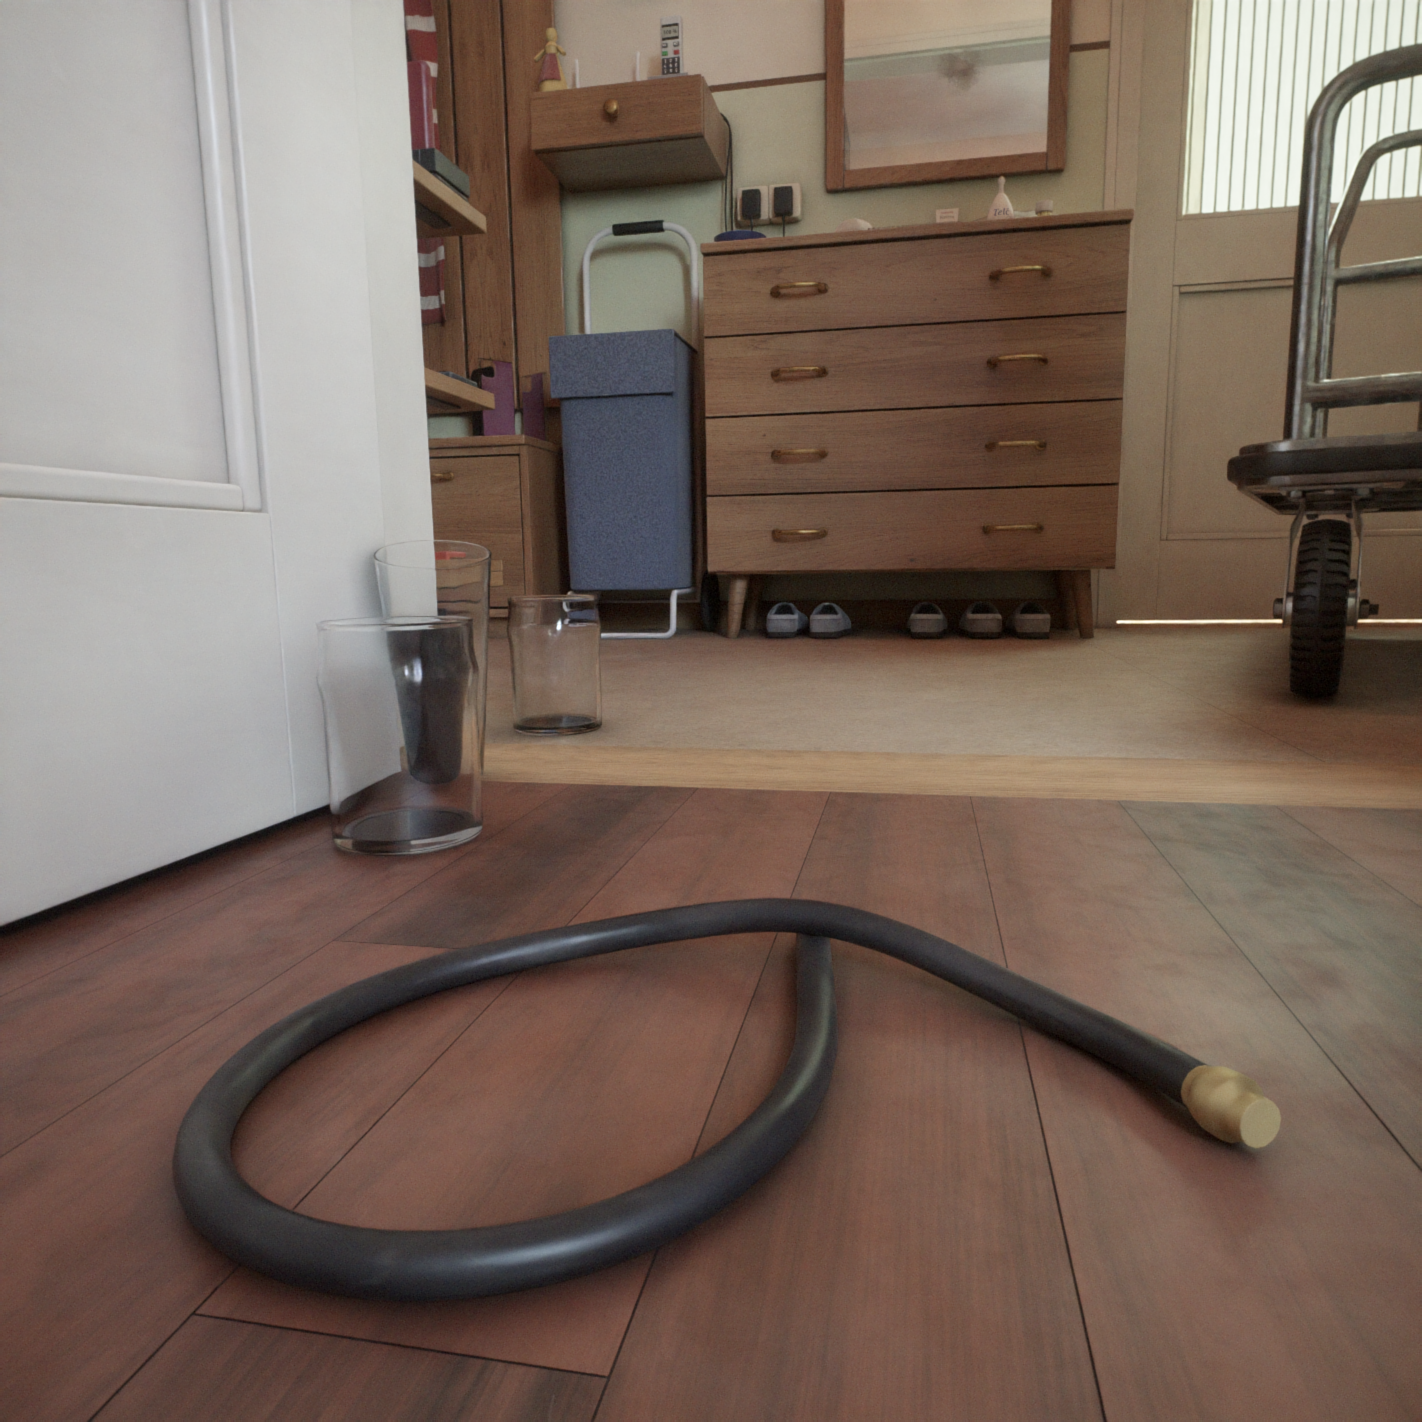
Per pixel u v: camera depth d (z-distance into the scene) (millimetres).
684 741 938
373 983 371
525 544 2241
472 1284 224
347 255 676
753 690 1301
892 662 1625
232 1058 315
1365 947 425
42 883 470
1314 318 1131
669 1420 196
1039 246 1897
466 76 2392
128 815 516
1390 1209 255
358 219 687
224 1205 243
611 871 546
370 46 790
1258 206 2264
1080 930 449
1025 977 362
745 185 2334
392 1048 349
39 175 477
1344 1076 321
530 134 2382
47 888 472
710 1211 250
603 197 2402
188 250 566
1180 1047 341
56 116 485
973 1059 335
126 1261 244
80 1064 341
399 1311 226
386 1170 279
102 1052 350
